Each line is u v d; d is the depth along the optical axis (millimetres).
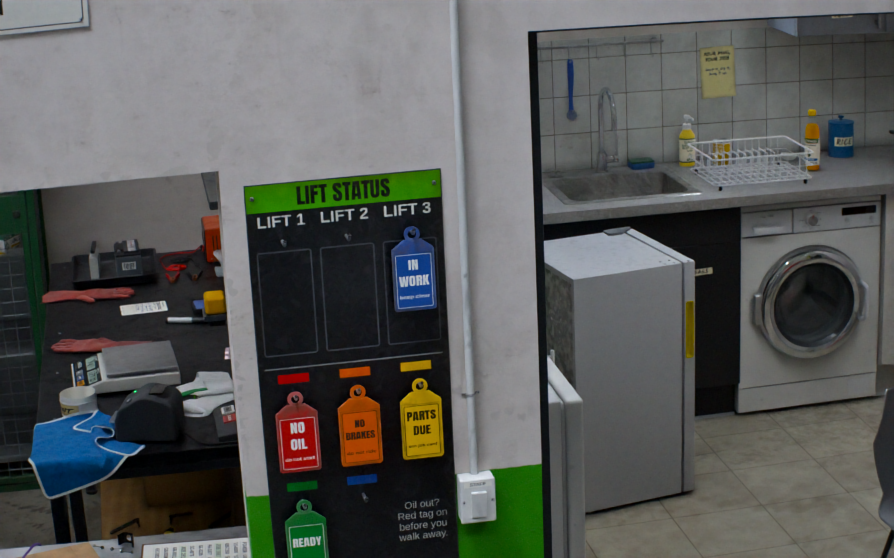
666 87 6925
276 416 3088
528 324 3161
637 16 3040
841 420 6683
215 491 5812
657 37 6859
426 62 2991
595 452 5906
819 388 6818
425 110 3014
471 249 3100
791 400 6807
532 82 3166
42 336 6208
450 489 3219
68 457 4317
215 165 2969
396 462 3183
